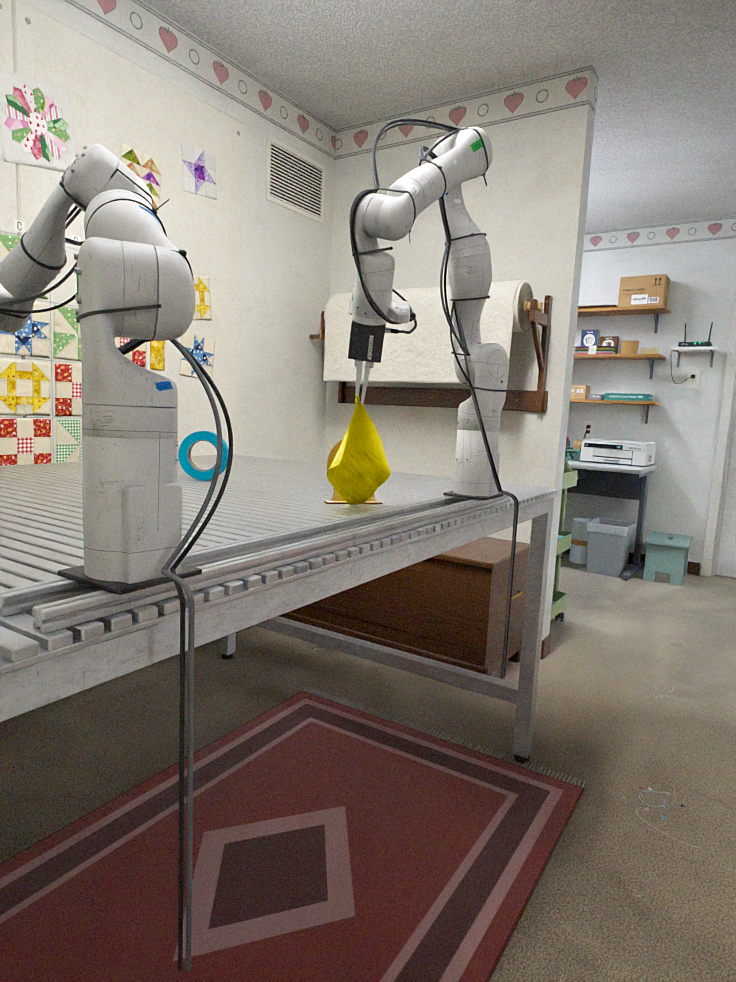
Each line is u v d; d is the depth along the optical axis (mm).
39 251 971
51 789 1663
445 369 2555
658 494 4425
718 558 4303
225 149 2460
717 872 1468
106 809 1585
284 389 2944
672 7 2039
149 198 913
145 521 620
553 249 2521
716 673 2636
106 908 1279
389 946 1219
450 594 2380
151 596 639
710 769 1904
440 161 1178
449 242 1297
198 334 2452
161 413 620
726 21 2097
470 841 1528
